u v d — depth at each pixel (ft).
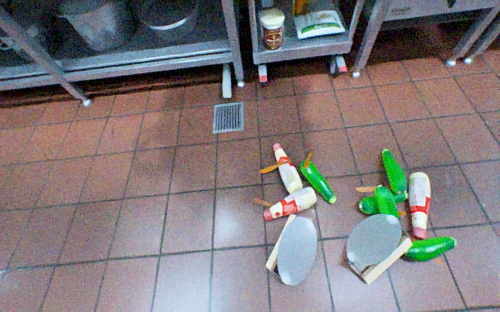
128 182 2.894
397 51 3.659
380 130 2.963
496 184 2.497
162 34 3.396
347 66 3.587
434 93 3.184
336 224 2.430
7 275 2.457
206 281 2.267
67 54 3.360
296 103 3.310
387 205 2.168
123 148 3.167
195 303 2.182
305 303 2.111
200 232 2.508
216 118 3.490
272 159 2.884
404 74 3.405
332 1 3.570
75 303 2.269
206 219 2.574
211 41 3.221
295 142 2.980
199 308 2.160
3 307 2.306
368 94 3.274
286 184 2.534
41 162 3.167
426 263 2.187
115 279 2.347
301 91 3.407
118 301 2.245
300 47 2.999
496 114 2.932
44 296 2.328
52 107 3.692
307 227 2.201
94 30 3.044
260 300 2.154
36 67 3.266
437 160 2.688
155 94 3.638
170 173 2.907
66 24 3.786
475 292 2.042
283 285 2.196
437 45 3.652
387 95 3.238
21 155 3.260
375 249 1.957
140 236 2.541
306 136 3.010
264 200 2.629
